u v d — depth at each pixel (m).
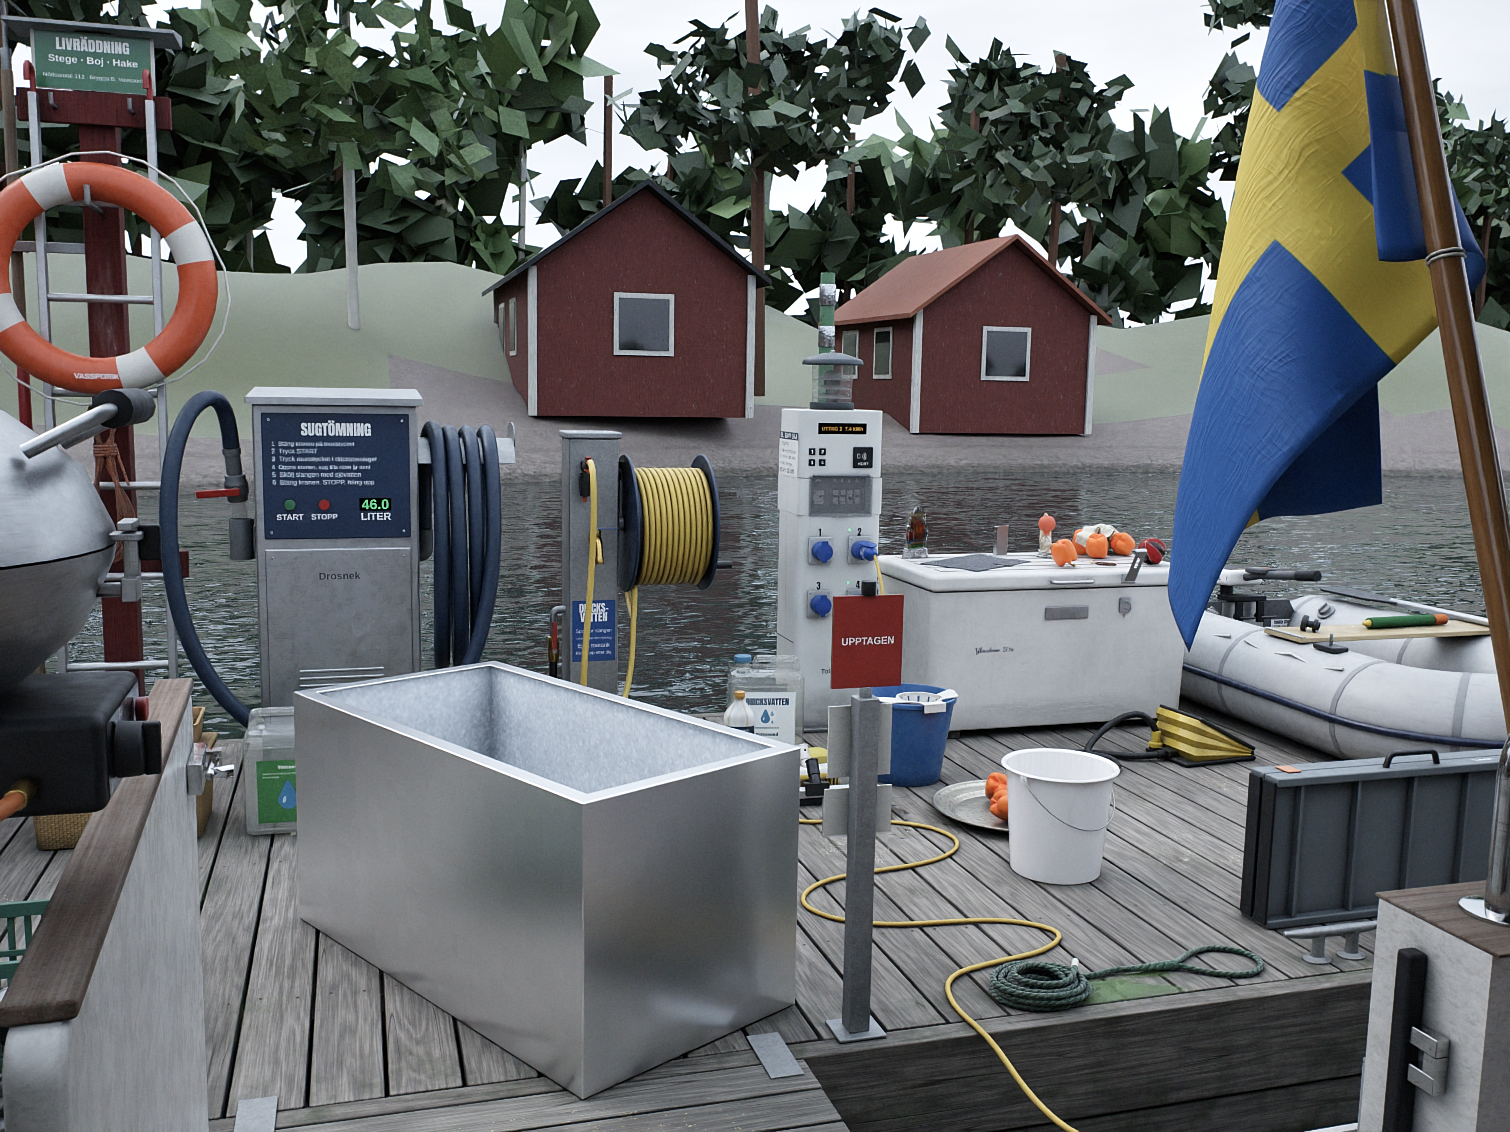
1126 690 4.571
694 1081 2.222
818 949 2.774
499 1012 2.311
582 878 2.104
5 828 3.394
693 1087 2.203
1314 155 1.164
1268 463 1.165
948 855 3.303
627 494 4.287
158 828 1.195
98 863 0.954
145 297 3.846
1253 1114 2.617
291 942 2.740
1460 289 1.030
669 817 2.220
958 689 4.385
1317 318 1.156
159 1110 1.147
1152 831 3.531
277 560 3.847
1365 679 4.053
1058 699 4.499
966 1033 2.406
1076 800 3.087
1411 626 4.659
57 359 3.699
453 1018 2.552
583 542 4.247
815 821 3.537
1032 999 2.491
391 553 3.936
